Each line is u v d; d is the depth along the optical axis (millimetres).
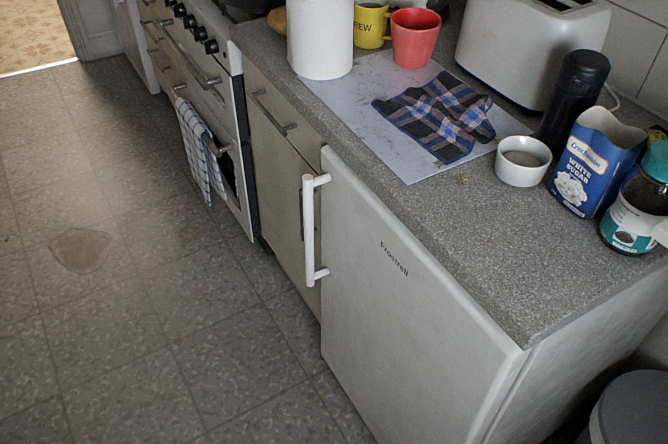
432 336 924
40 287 1832
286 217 1505
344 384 1516
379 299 1070
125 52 2842
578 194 816
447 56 1188
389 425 1301
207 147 1798
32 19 3224
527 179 867
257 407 1551
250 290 1845
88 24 2790
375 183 902
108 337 1701
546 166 856
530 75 982
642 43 1023
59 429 1492
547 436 1458
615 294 772
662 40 988
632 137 773
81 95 2662
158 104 2624
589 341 938
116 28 2810
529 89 998
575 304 720
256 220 1817
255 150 1531
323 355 1601
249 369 1635
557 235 810
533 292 733
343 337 1366
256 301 1813
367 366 1284
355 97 1057
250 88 1370
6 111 2551
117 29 2791
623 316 955
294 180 1332
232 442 1478
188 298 1815
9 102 2604
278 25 1197
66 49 2980
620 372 1392
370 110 1026
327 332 1476
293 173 1319
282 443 1480
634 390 1133
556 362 905
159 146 2392
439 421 1030
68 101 2623
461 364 870
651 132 969
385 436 1360
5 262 1905
